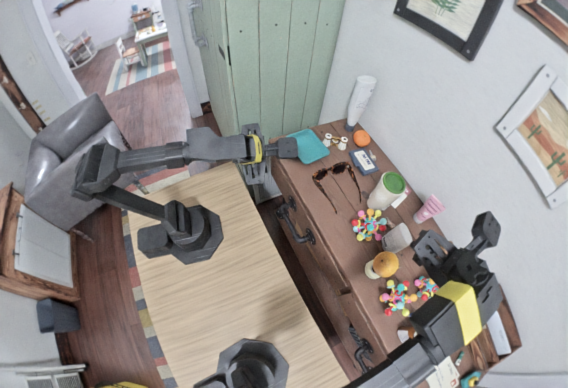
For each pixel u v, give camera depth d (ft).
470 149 1.583
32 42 2.005
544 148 0.879
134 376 2.921
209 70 3.941
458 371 1.365
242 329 1.844
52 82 3.121
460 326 0.514
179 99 7.173
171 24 3.923
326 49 2.699
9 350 1.087
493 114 1.244
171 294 1.942
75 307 3.393
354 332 2.996
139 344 3.331
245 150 1.351
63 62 3.113
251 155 1.493
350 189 2.410
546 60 0.619
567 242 0.772
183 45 4.540
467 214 1.812
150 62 8.843
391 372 0.531
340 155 2.654
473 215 1.742
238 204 2.521
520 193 1.195
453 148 1.762
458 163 1.762
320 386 1.581
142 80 7.950
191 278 2.052
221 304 1.951
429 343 0.528
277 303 2.000
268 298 2.019
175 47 4.482
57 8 5.881
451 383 1.293
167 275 2.037
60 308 2.789
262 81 2.762
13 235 2.057
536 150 0.952
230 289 2.036
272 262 2.210
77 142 3.851
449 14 1.144
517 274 1.294
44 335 2.256
